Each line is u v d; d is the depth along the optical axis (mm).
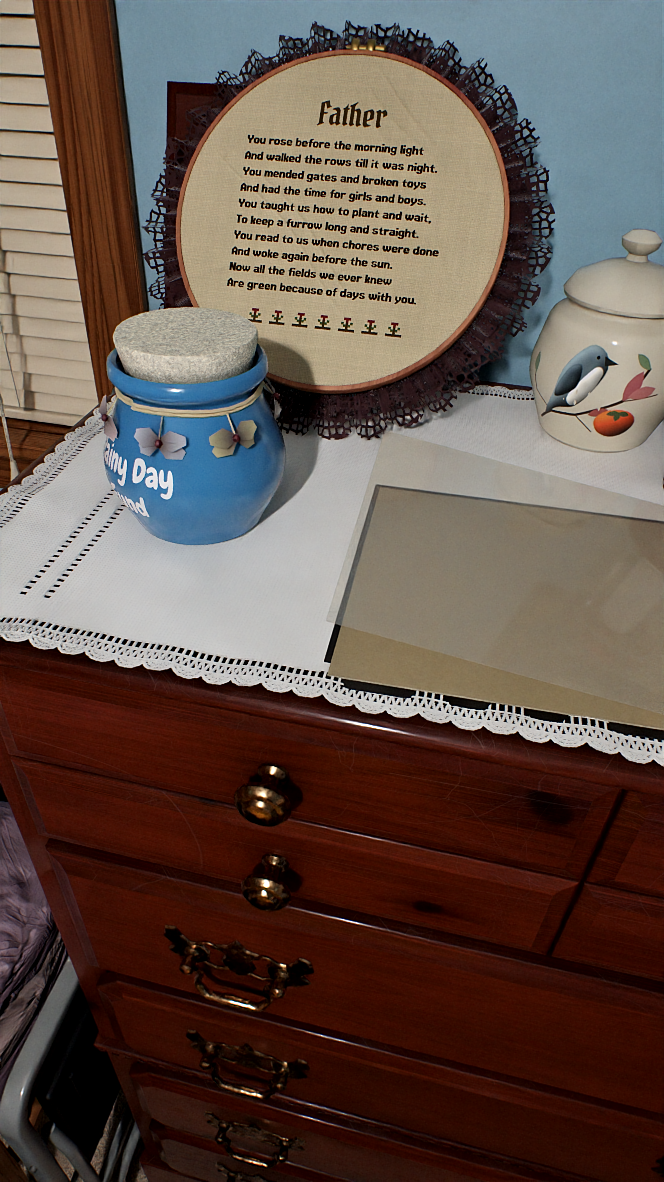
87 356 827
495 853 442
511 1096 657
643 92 561
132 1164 1224
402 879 481
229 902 560
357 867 484
